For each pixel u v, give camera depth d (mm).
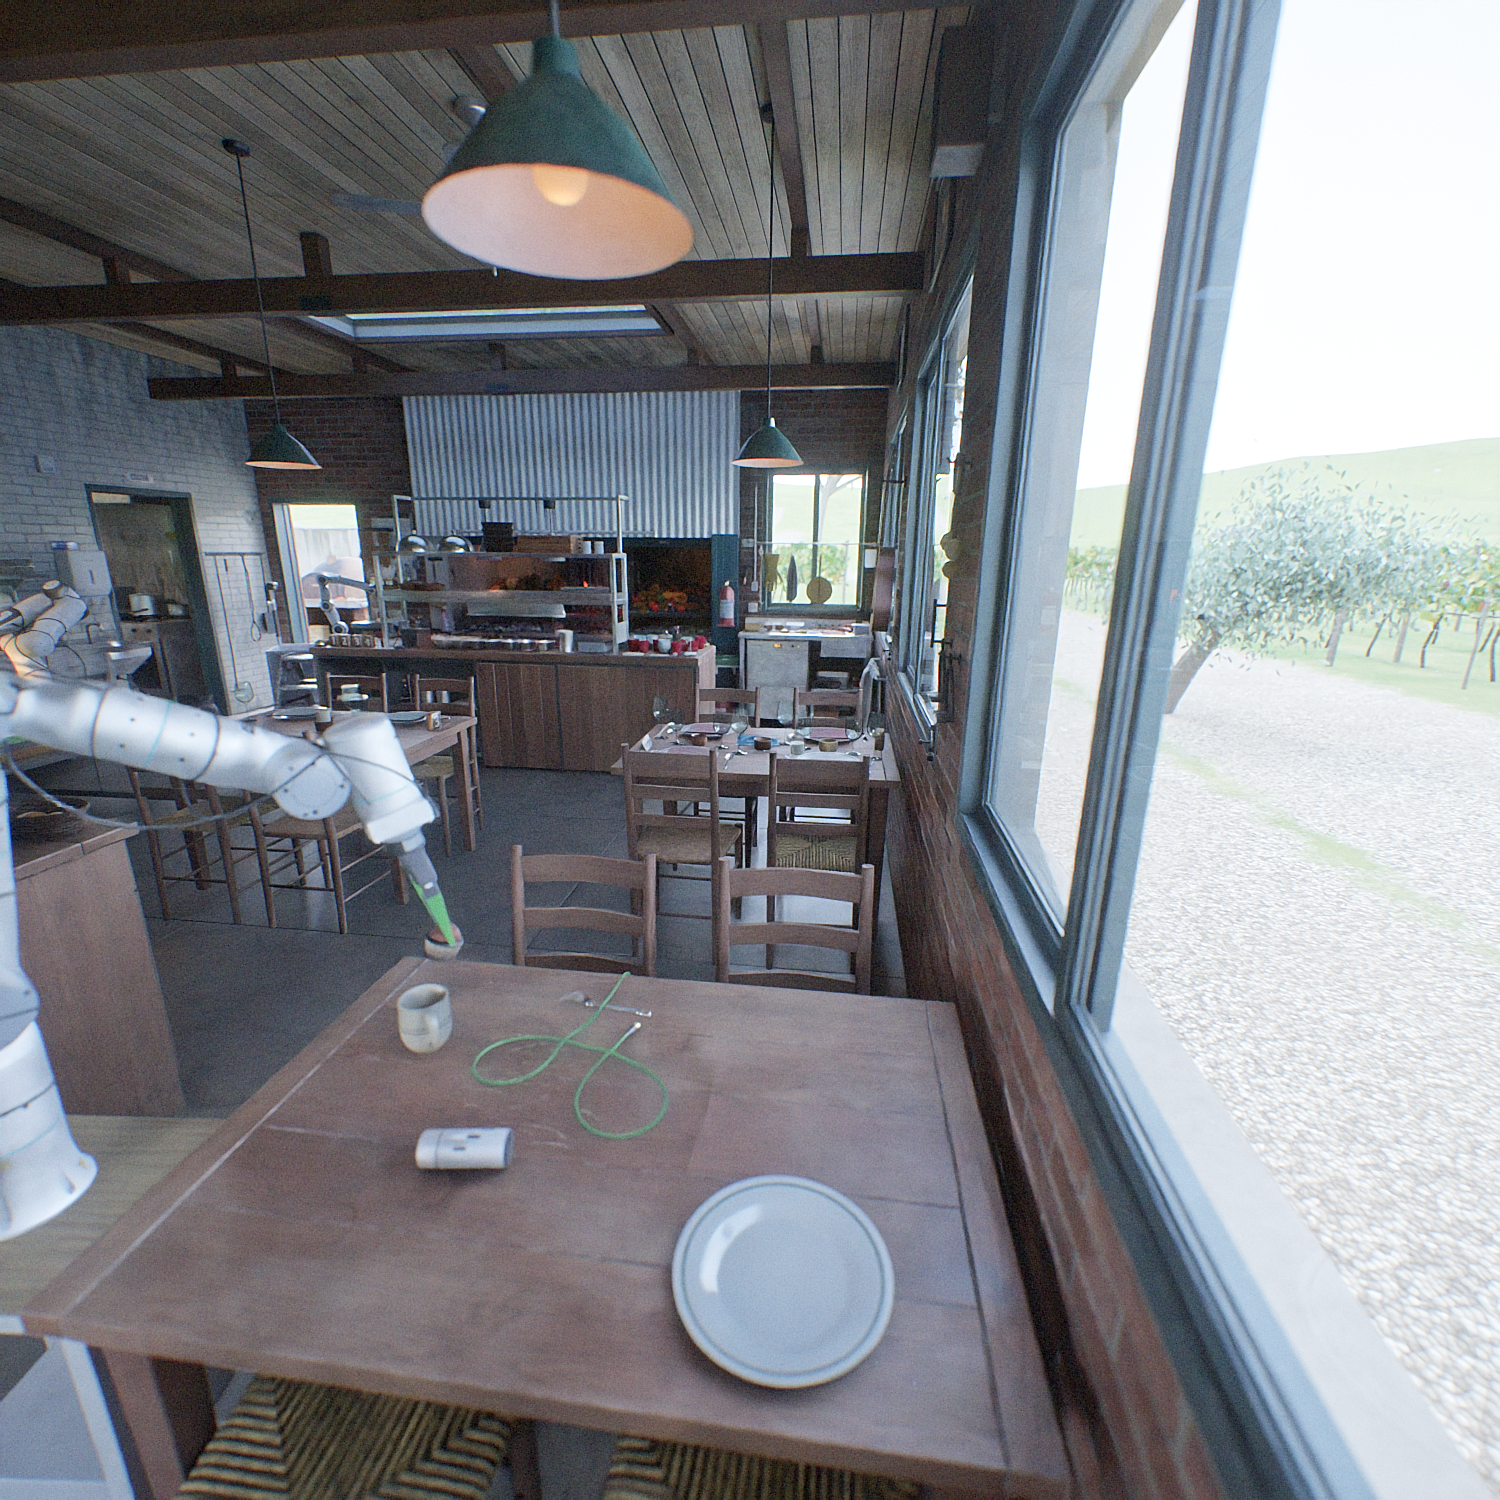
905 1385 799
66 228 3708
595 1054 1317
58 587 3615
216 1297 885
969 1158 1099
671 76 2512
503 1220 991
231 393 6162
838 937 1745
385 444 7153
